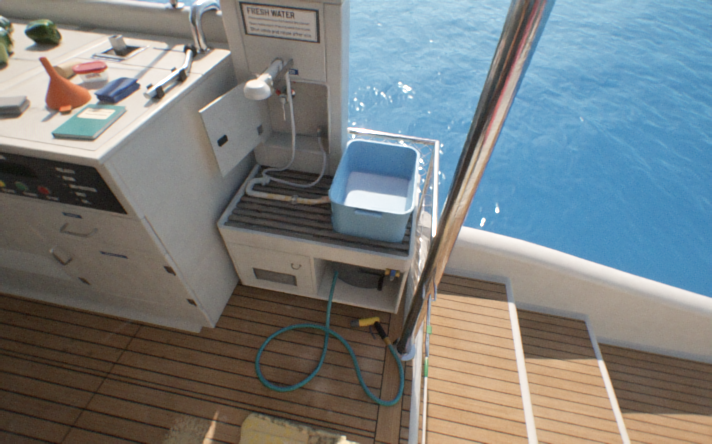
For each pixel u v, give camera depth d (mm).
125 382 1279
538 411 1724
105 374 1295
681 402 2020
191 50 1131
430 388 1547
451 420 1459
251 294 1568
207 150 1176
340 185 1297
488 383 1575
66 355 1337
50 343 1367
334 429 1204
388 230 1184
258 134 1330
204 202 1211
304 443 1160
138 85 978
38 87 958
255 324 1466
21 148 767
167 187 1001
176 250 1094
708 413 1984
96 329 1417
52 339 1378
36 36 1136
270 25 1053
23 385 1254
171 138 984
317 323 1484
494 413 1487
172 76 988
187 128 1049
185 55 1102
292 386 1283
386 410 1254
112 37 1137
